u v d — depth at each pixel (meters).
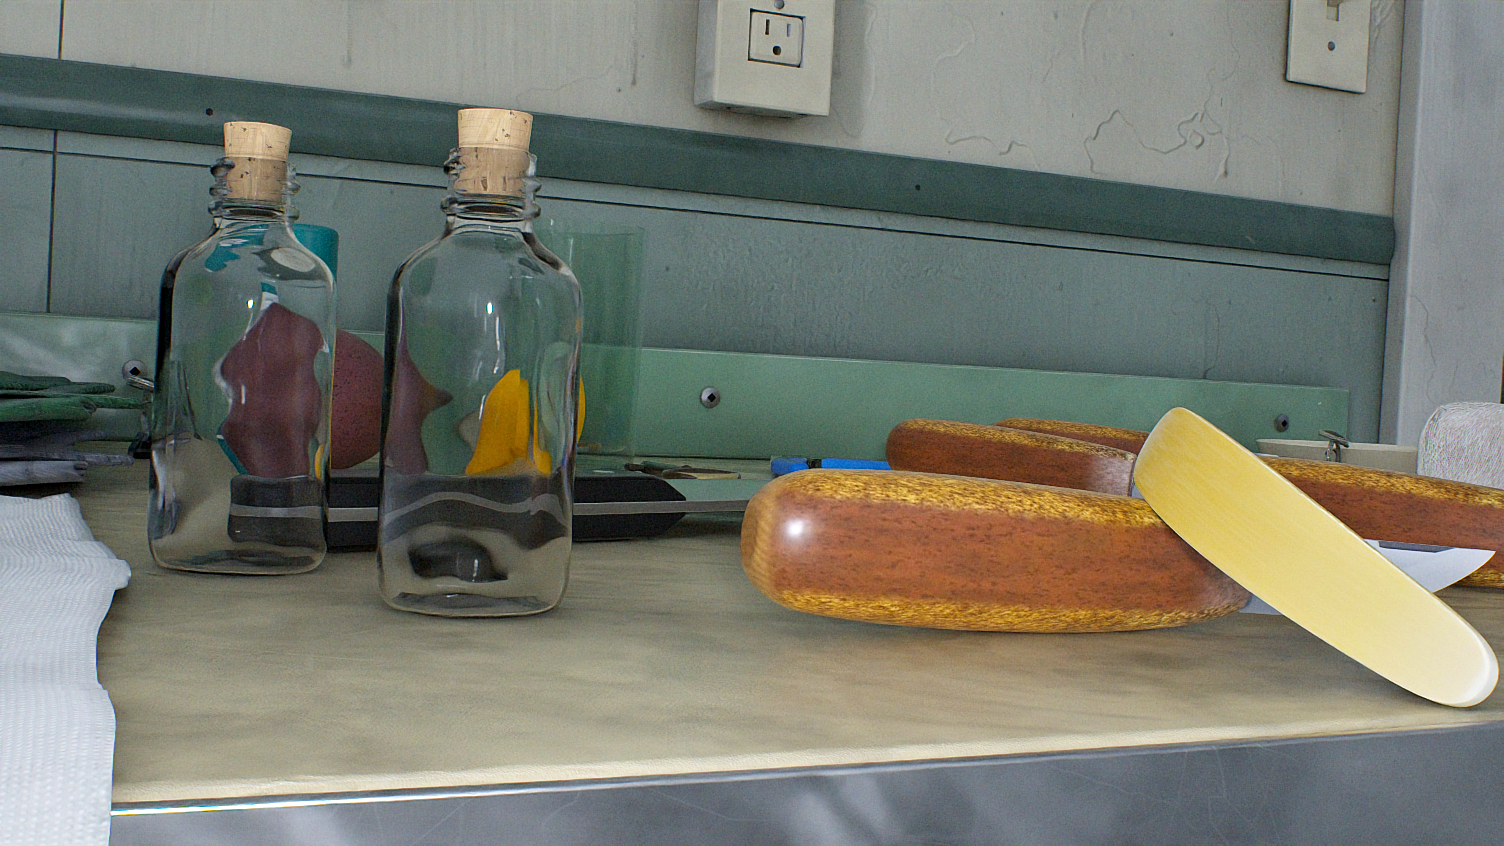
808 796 0.217
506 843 0.200
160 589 0.331
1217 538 0.317
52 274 0.770
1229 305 1.065
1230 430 1.048
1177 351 1.049
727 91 0.868
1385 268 1.120
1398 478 0.474
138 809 0.182
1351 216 1.098
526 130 0.327
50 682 0.228
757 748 0.223
